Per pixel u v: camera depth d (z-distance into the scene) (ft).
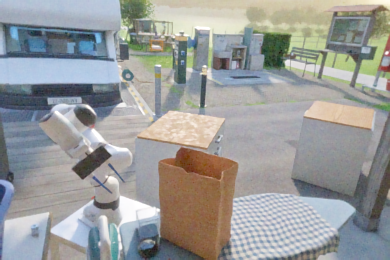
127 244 3.804
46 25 18.090
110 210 4.719
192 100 20.891
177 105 19.525
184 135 8.120
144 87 23.686
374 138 15.736
